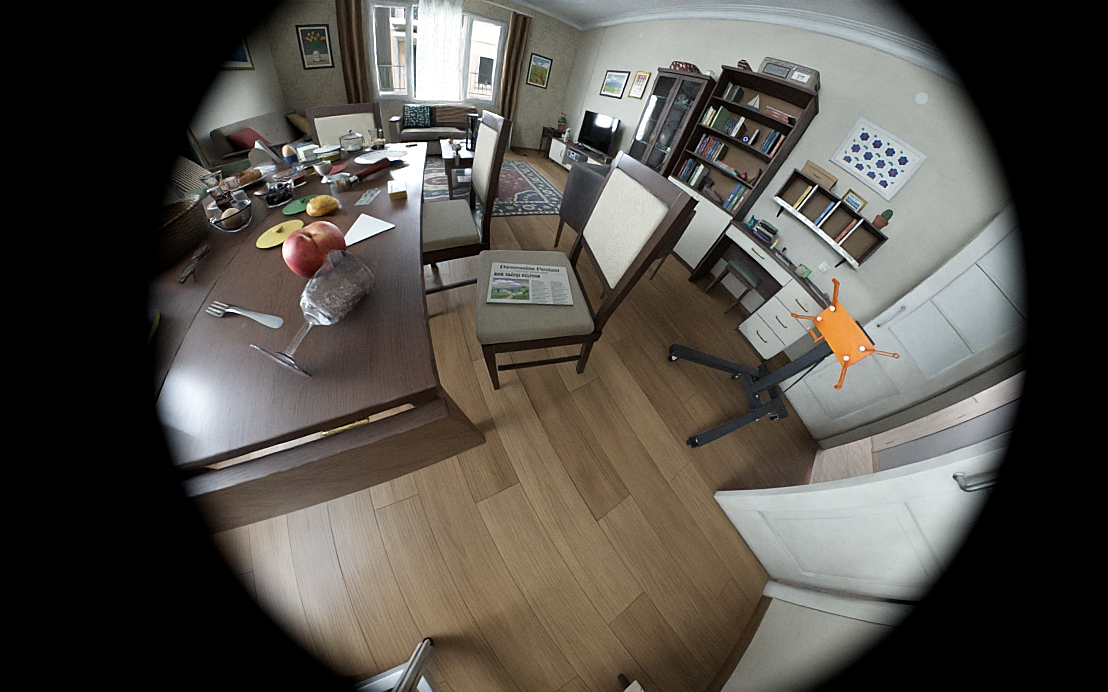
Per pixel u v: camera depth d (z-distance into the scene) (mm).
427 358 214
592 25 2182
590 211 769
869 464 1171
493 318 595
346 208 322
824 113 908
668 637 367
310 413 124
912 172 571
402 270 277
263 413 96
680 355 1217
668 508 745
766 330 1531
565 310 699
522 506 632
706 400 1200
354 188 377
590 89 2837
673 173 2035
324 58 992
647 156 2129
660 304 1679
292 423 109
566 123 3641
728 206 1699
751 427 1149
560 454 805
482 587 404
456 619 306
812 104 843
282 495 117
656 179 482
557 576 491
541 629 350
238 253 156
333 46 961
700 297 1969
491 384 909
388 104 2002
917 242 676
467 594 373
